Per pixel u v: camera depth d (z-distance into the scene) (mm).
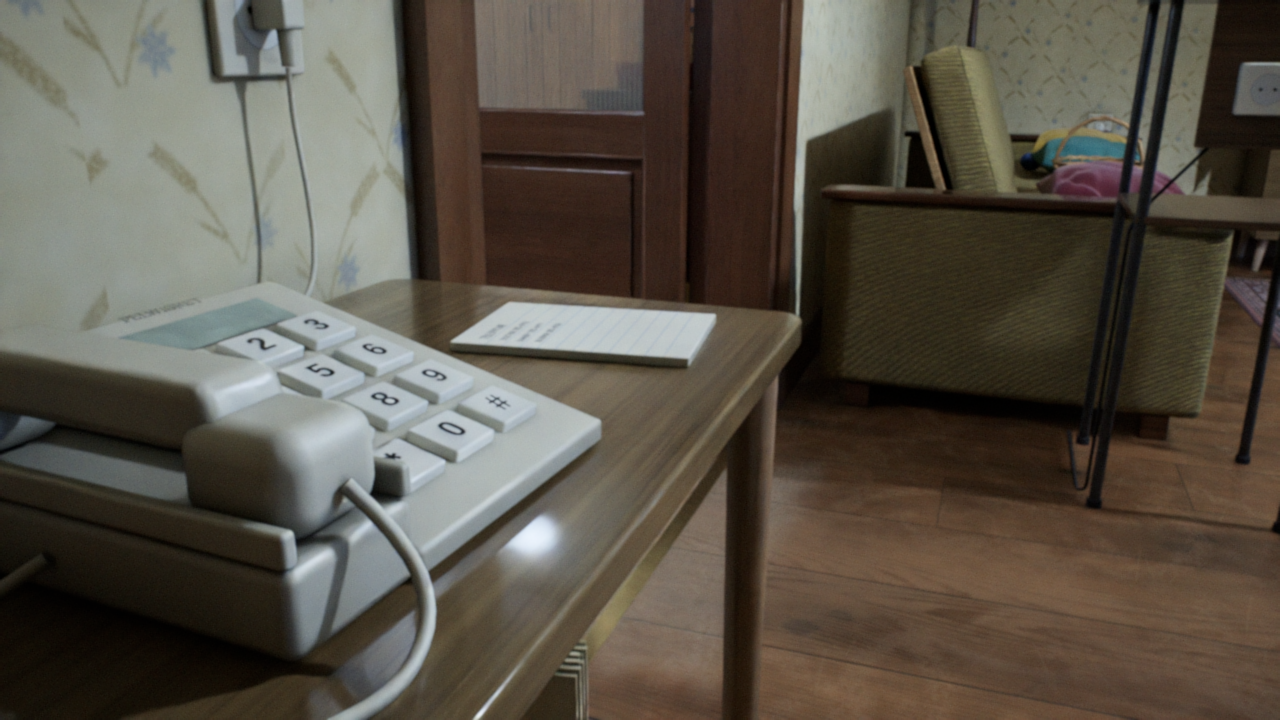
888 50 4050
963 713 1355
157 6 600
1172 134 4455
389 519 303
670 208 2347
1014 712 1358
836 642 1518
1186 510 1962
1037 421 2436
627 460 447
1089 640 1525
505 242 2545
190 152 636
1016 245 2289
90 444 373
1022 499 2008
